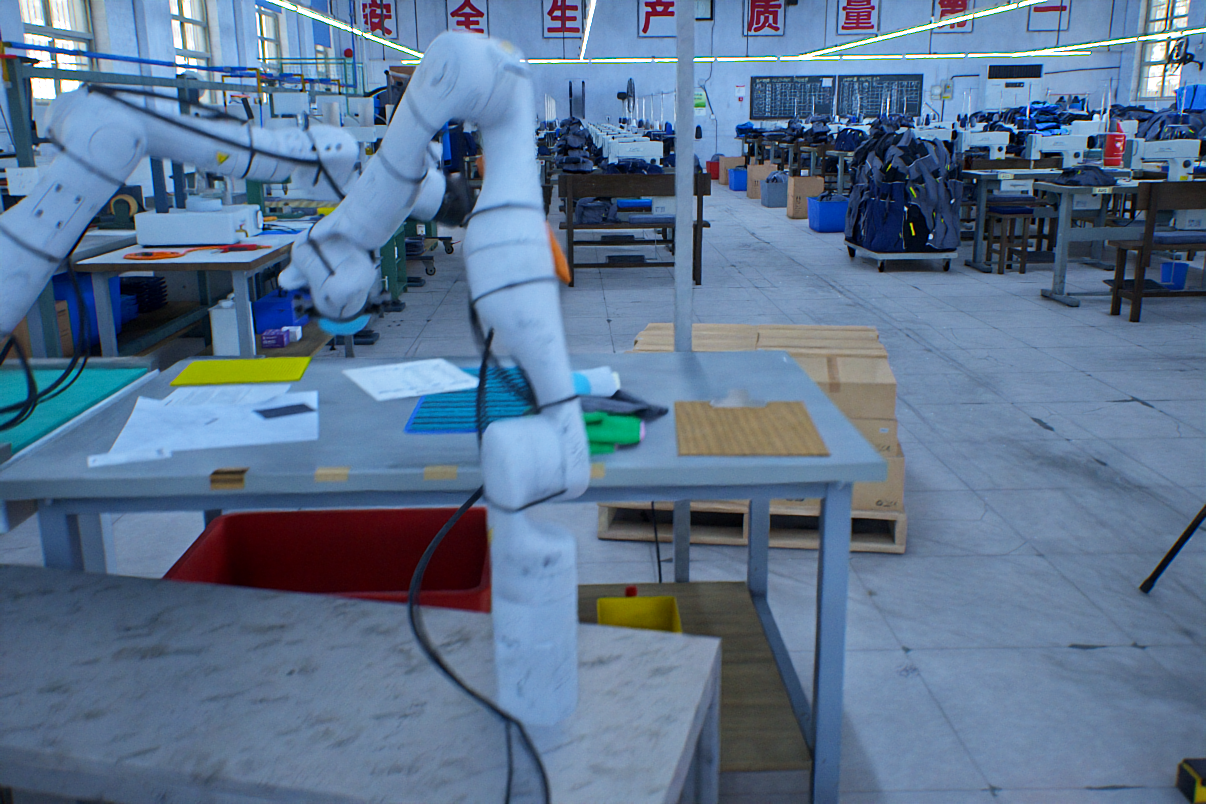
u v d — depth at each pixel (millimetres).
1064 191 6919
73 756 1165
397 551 2280
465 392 2064
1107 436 4328
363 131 6956
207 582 2121
